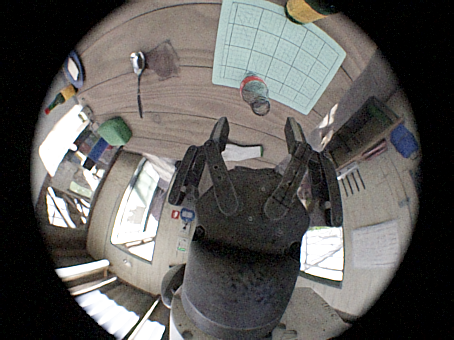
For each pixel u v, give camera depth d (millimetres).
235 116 279
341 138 735
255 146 367
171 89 204
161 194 4587
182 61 140
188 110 269
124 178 1513
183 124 320
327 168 51
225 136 106
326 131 842
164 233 1307
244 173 67
